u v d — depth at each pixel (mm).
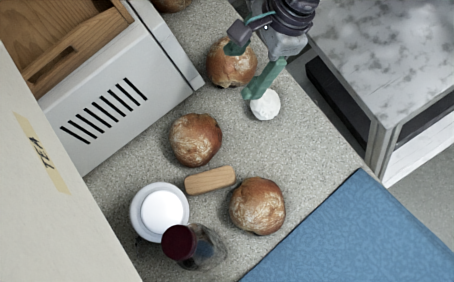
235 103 980
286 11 648
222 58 943
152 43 785
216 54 951
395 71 891
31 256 278
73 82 763
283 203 873
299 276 863
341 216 873
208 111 988
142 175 982
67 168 430
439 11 902
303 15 699
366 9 934
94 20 717
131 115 917
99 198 989
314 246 870
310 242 873
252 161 941
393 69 892
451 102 1528
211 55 961
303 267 865
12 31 803
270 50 682
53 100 762
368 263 844
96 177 1003
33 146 391
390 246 843
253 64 954
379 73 896
